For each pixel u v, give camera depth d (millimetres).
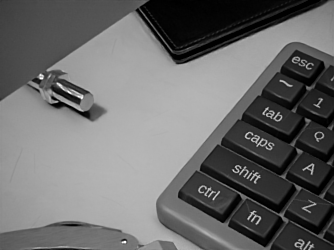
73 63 501
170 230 420
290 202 407
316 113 432
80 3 61
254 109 437
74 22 63
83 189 440
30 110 479
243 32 503
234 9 506
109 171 446
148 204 431
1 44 59
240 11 504
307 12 515
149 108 473
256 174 412
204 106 471
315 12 515
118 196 435
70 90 463
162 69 492
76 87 464
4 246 411
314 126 427
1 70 61
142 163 448
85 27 64
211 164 419
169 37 494
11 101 484
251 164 416
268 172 412
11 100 485
